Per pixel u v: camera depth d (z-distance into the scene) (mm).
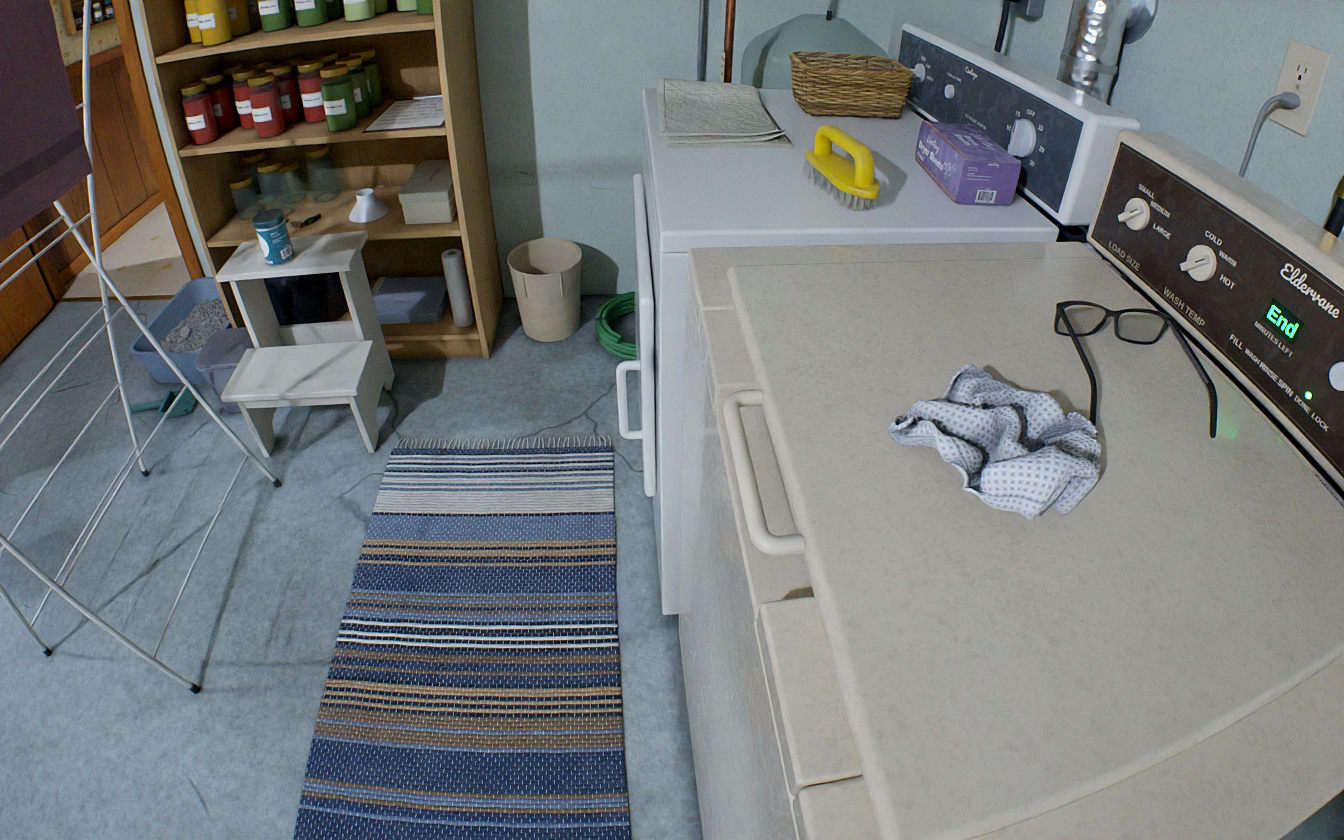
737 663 442
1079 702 267
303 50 1681
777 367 515
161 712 848
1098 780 228
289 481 1439
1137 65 902
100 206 2369
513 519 1424
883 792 238
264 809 758
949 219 830
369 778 857
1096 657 289
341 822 775
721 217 798
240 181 1671
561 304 1974
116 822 628
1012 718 265
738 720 441
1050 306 610
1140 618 307
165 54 1320
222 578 1156
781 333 555
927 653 302
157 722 828
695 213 805
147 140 1704
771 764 319
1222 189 553
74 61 2087
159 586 1092
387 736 936
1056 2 1097
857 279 640
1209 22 734
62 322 1884
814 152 916
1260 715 252
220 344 1588
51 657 848
